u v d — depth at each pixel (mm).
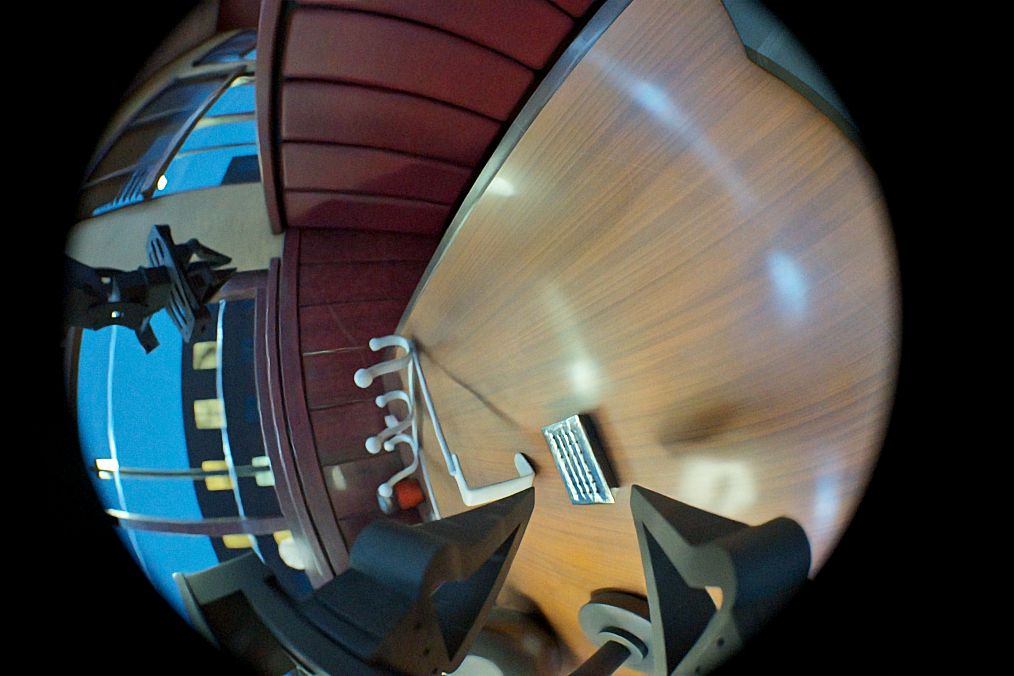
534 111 130
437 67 379
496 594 55
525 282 159
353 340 659
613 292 109
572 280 129
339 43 270
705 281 73
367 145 523
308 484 454
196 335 177
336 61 302
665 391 90
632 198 94
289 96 327
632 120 83
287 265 631
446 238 246
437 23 288
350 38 268
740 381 62
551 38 336
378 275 770
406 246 861
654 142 78
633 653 52
